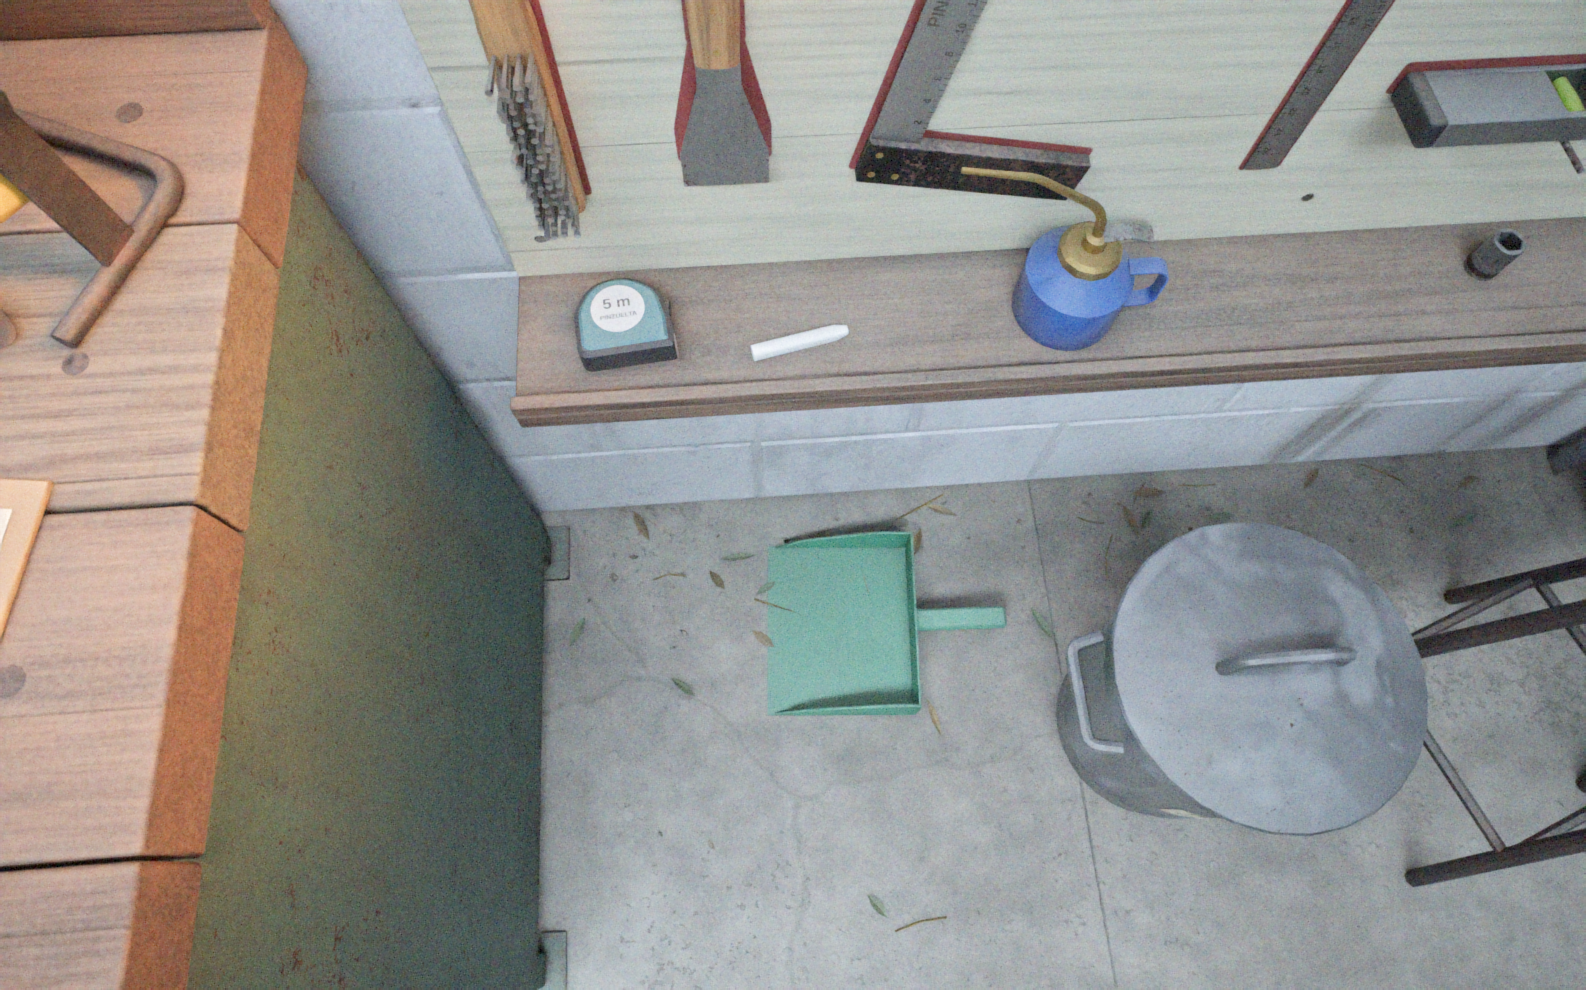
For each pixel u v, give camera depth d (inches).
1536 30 25.46
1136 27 24.35
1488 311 32.24
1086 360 31.36
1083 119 27.26
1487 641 40.18
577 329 30.05
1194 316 32.01
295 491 24.52
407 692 31.22
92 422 18.88
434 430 35.58
